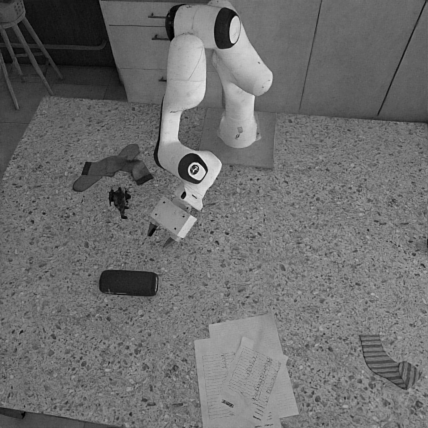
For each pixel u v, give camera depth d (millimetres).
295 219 1496
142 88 2832
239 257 1421
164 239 1471
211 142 1701
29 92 3197
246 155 1655
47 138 1766
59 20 3018
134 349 1263
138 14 2372
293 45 2412
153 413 1163
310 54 2465
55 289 1382
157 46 2538
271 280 1370
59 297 1366
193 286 1369
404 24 2235
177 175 1239
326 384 1187
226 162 1639
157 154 1294
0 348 1281
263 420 1141
